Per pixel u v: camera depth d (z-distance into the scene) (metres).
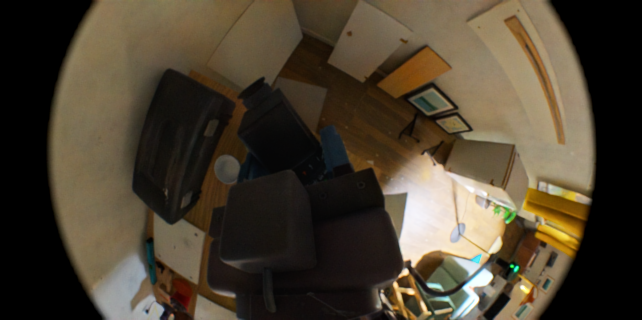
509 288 1.458
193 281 0.567
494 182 0.829
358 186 0.085
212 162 0.550
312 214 0.081
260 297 0.051
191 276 0.564
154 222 0.523
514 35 0.252
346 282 0.057
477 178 0.998
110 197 0.283
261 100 0.139
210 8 0.403
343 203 0.081
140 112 0.364
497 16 0.263
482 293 1.417
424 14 0.549
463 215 1.592
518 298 1.013
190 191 0.451
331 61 1.251
